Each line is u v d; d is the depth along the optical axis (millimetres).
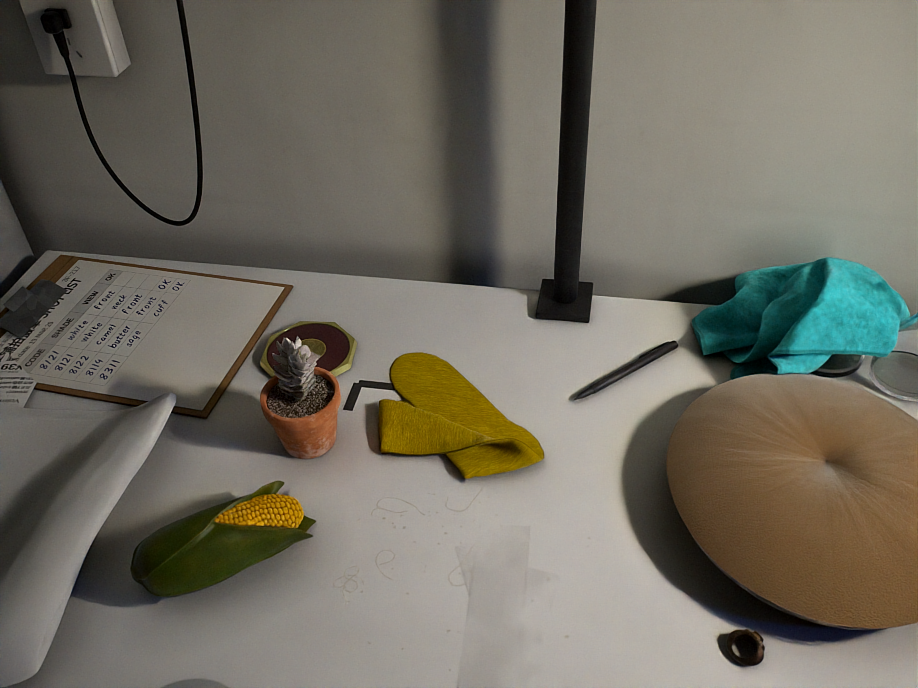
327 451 833
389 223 1041
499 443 810
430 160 974
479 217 1012
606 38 849
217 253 1122
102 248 1153
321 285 1036
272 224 1074
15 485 801
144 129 1018
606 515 763
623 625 681
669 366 906
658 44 844
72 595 721
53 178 1091
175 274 1057
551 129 923
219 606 708
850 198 911
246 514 708
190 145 1020
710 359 912
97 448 798
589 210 979
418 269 1078
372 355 936
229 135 1002
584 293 991
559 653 665
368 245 1068
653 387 883
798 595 651
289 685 654
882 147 870
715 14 816
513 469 796
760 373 889
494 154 955
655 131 903
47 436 850
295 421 775
